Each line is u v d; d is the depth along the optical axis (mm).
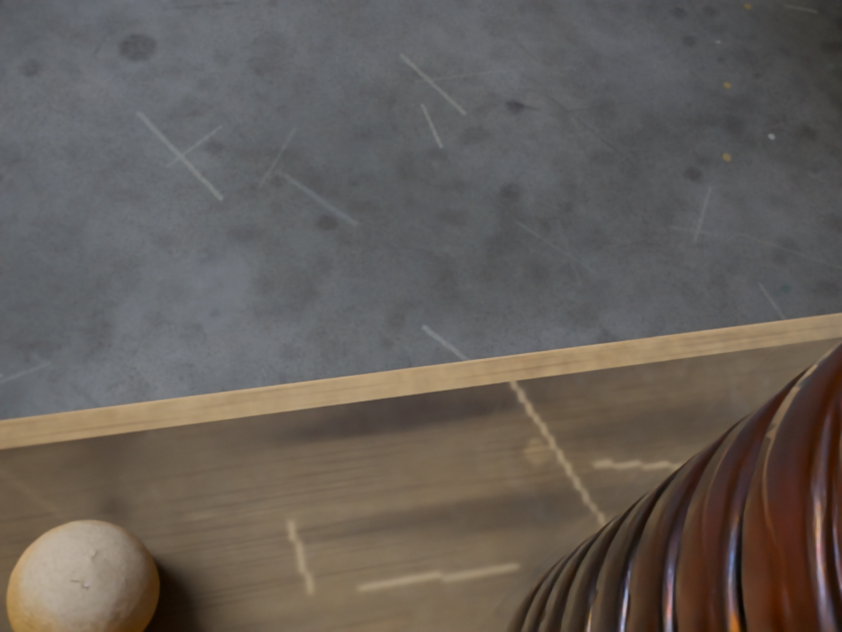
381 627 194
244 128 1333
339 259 1257
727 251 1351
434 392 219
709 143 1439
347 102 1379
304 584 195
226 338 1183
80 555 167
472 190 1338
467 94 1417
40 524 194
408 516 205
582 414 222
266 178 1300
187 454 205
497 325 1244
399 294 1245
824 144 1470
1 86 1309
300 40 1421
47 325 1158
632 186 1381
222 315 1197
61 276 1191
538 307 1266
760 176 1423
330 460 208
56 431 203
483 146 1377
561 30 1504
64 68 1338
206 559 195
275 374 1170
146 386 1140
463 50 1456
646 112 1450
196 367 1160
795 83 1522
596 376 227
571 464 216
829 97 1518
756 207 1394
